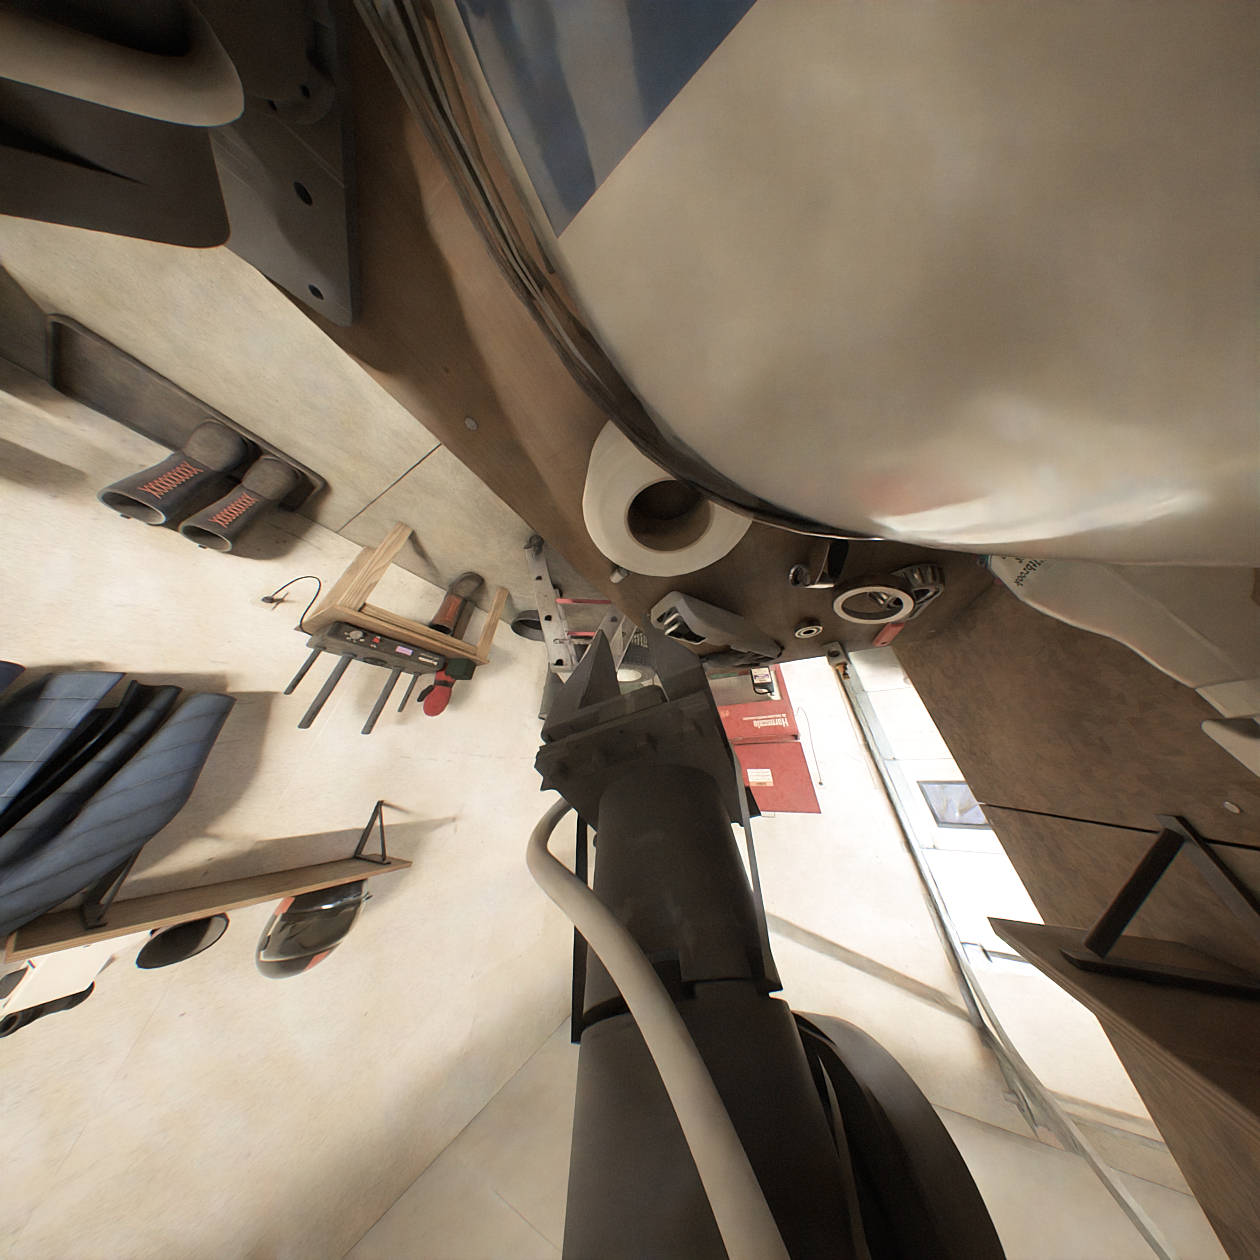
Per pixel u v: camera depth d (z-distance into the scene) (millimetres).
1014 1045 1357
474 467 247
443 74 109
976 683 495
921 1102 81
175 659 950
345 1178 997
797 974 1778
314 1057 1001
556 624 1198
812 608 463
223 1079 852
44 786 688
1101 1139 1179
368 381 876
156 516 944
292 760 1120
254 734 1055
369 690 1387
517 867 1845
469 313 165
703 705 105
